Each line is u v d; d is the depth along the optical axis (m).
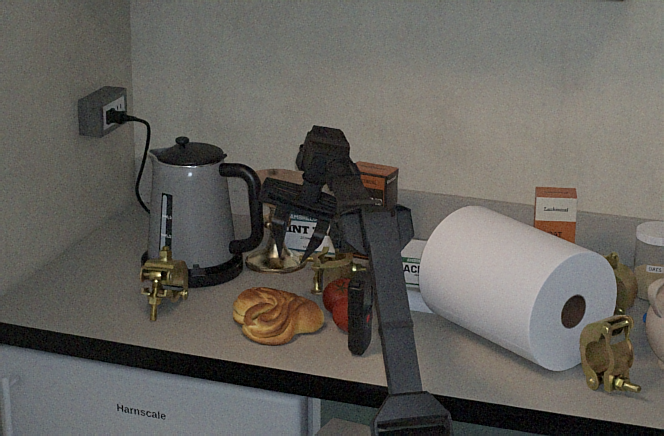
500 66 2.722
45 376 2.489
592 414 2.195
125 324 2.454
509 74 2.722
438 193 2.826
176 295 2.517
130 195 3.003
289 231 2.767
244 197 2.936
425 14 2.734
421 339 2.428
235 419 2.401
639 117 2.674
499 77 2.729
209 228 2.597
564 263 2.262
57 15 2.640
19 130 2.561
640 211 2.726
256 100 2.886
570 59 2.680
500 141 2.765
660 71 2.638
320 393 2.304
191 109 2.933
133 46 2.929
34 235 2.651
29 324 2.442
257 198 2.593
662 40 2.620
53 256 2.726
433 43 2.746
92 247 2.770
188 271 2.602
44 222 2.681
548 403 2.226
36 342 2.436
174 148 2.620
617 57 2.653
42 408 2.511
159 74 2.931
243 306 2.450
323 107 2.849
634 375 2.319
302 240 2.767
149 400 2.440
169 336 2.415
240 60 2.871
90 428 2.494
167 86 2.934
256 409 2.384
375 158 2.849
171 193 2.576
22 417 2.530
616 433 2.178
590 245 2.755
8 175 2.543
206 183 2.579
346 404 2.346
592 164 2.726
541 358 2.286
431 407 1.923
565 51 2.678
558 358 2.312
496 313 2.299
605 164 2.719
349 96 2.827
